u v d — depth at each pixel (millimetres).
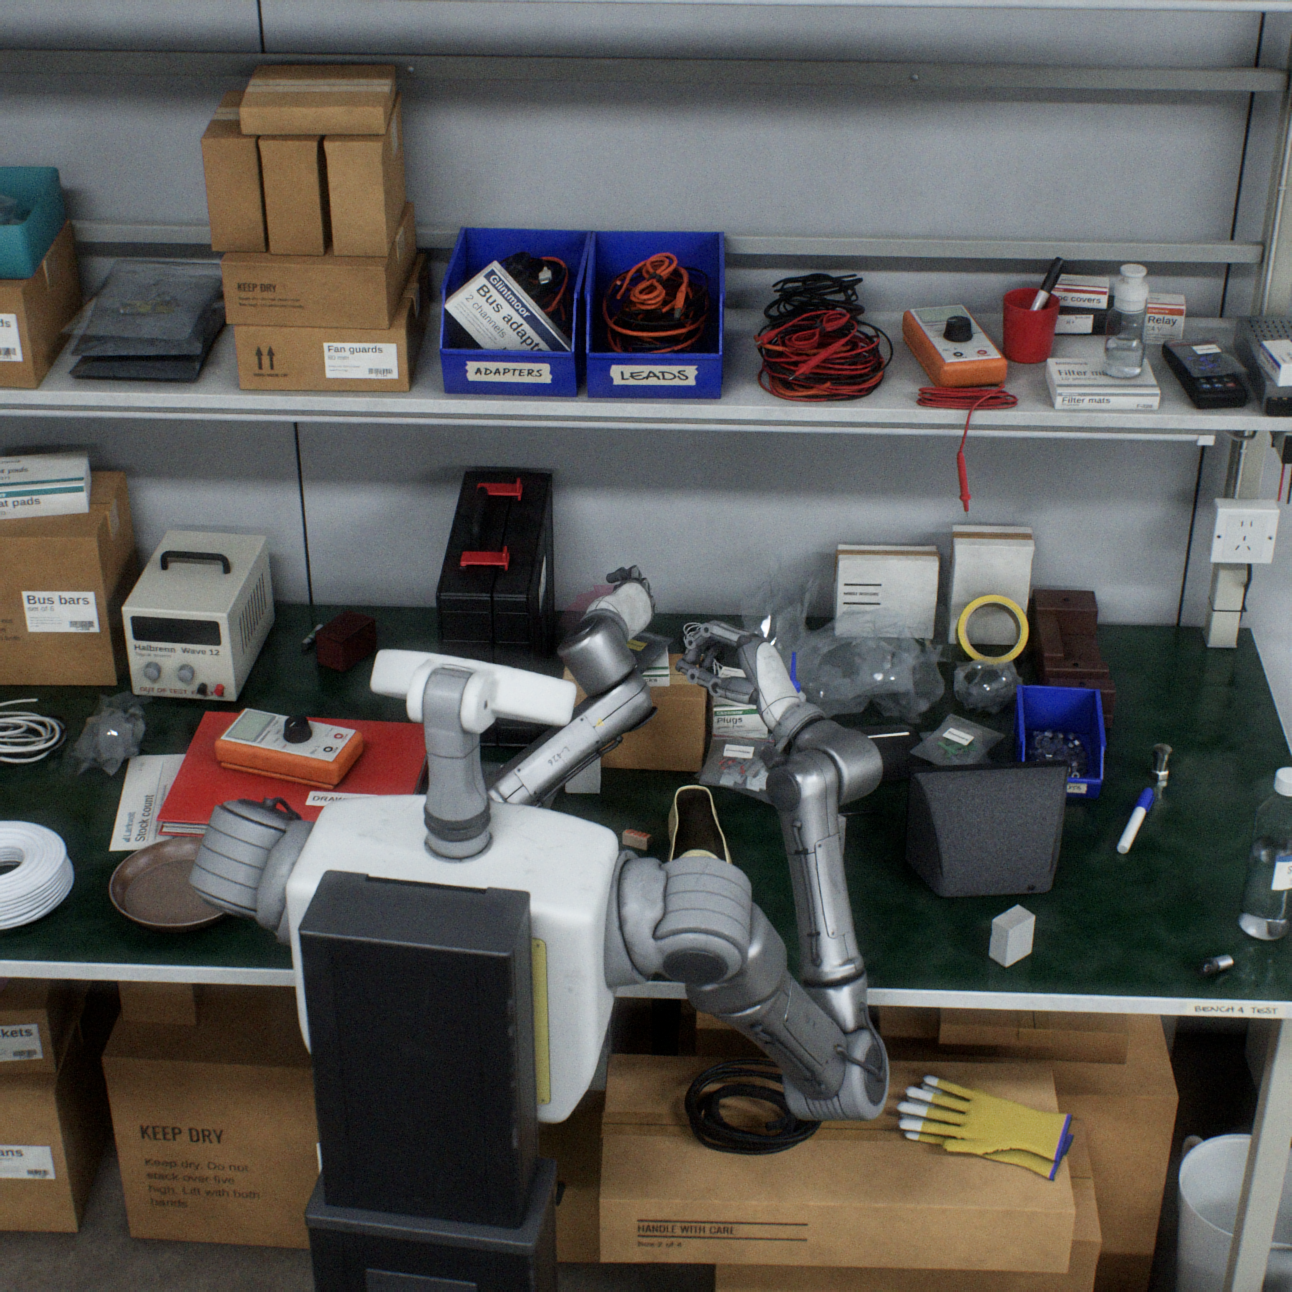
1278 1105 2965
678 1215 2938
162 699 3302
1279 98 3066
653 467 3400
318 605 3516
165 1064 3324
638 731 3119
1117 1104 3204
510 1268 2316
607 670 2874
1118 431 2996
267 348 2988
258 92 2916
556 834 2350
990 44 3049
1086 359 3034
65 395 3021
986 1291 3076
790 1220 2935
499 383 2992
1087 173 3133
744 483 3406
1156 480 3368
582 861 2313
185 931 2861
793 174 3155
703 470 3398
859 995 2645
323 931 2153
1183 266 3195
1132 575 3452
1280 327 3077
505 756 3182
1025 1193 2935
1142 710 3273
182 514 3482
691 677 2773
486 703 2242
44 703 3294
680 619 3479
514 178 3179
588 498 3432
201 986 3401
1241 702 3289
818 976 2634
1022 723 3113
